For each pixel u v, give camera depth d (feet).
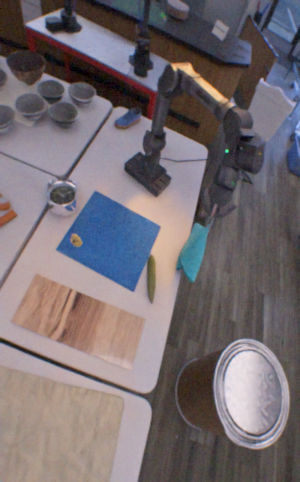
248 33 9.159
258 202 8.483
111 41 5.531
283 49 17.771
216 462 4.596
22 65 3.660
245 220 7.868
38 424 1.932
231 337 5.901
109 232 2.964
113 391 2.243
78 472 1.868
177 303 5.875
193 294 6.111
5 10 6.106
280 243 7.904
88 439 1.993
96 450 1.984
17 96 3.548
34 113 3.218
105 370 2.302
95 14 5.810
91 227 2.920
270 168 9.702
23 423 1.902
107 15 5.774
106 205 3.125
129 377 2.339
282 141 11.082
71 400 2.085
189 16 6.754
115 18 5.792
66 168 3.214
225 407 3.099
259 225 7.970
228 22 10.962
